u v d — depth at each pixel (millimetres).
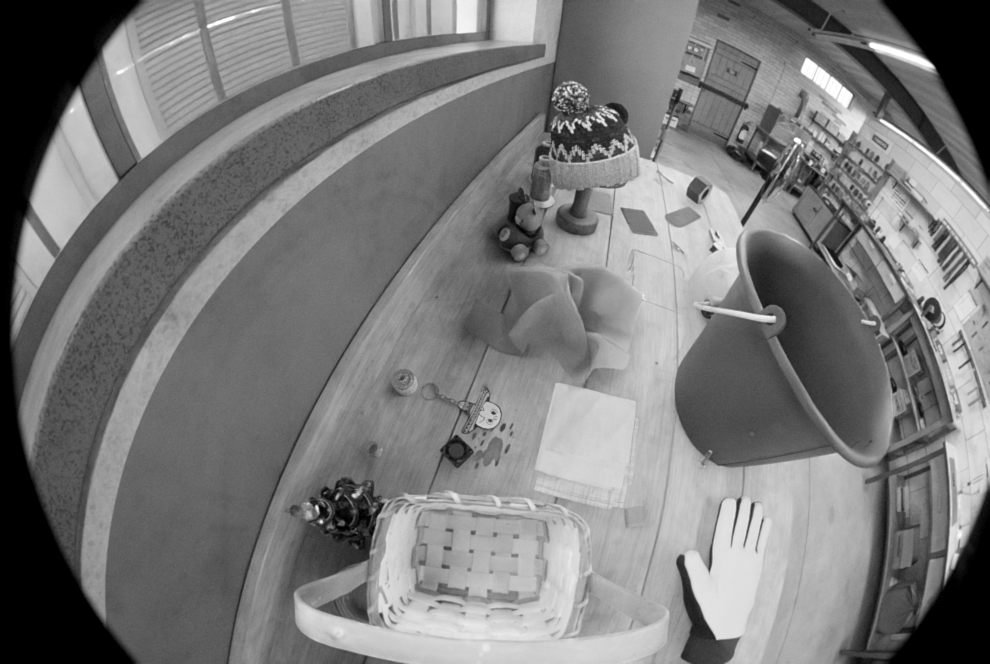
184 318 118
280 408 237
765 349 203
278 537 209
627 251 567
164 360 104
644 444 363
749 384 230
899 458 861
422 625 176
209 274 132
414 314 452
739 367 244
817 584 656
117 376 57
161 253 77
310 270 239
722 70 2823
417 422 364
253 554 182
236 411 179
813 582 674
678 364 433
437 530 285
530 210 478
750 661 153
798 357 335
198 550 114
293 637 174
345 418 328
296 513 162
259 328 194
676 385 398
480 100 434
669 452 357
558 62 782
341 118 169
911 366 857
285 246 199
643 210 658
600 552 287
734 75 2782
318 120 149
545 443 343
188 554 101
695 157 3270
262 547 190
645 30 573
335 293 287
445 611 203
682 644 201
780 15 1232
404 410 370
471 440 357
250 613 139
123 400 70
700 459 350
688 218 670
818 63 1585
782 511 294
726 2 1709
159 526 81
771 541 269
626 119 607
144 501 73
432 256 451
